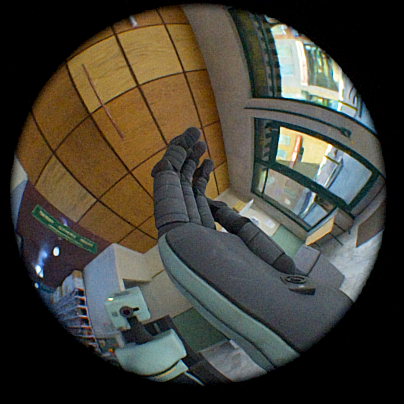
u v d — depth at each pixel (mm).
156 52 721
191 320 1516
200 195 125
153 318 1611
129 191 1838
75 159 952
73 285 1081
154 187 73
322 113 528
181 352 90
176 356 75
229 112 1784
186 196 93
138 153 1604
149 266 2727
